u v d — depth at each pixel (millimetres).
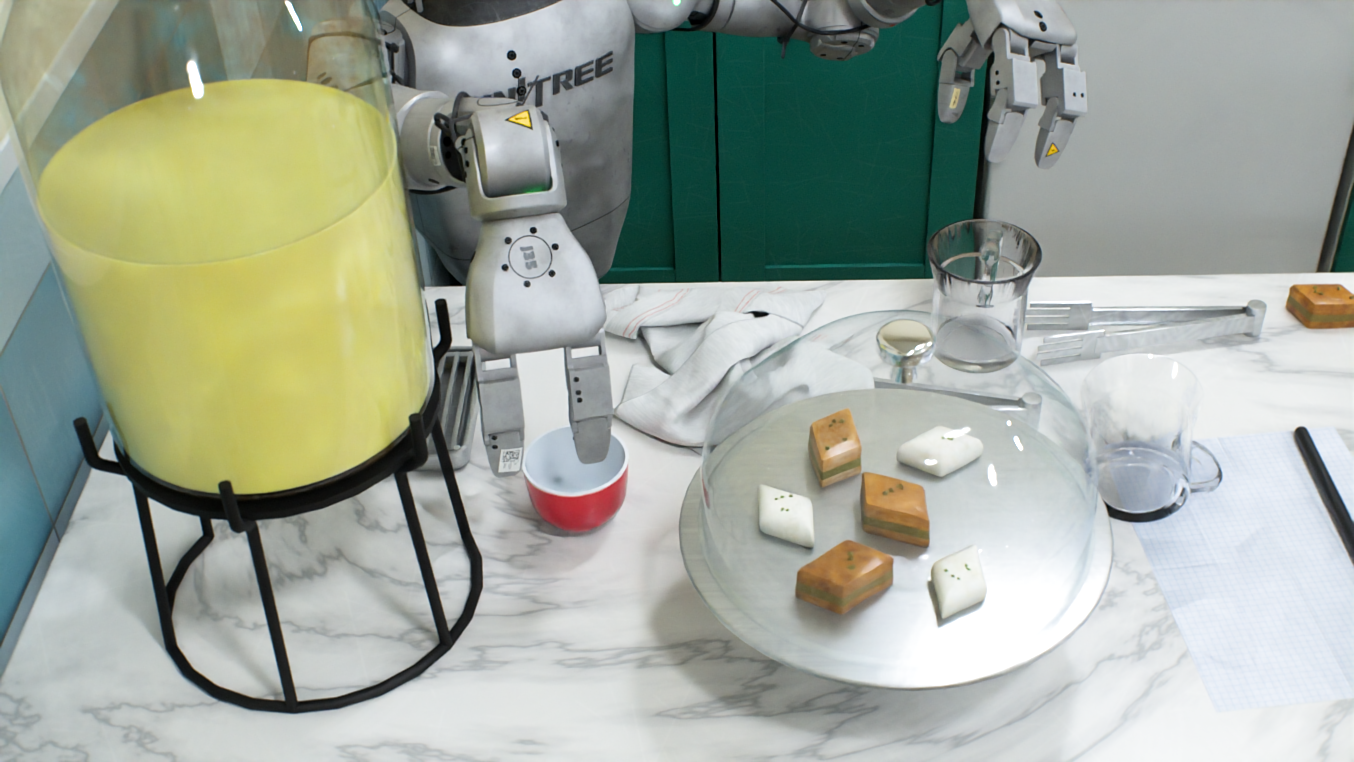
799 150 2591
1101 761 1024
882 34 2463
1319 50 2476
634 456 1253
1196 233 2686
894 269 2722
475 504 1218
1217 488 1207
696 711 1064
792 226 2681
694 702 1070
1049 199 2649
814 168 2612
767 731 1050
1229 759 1023
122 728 1068
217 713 1075
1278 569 1143
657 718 1061
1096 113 2549
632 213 2670
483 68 1366
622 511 1208
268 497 979
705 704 1068
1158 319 1347
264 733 1061
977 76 2496
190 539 1199
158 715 1075
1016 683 1074
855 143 2582
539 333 1045
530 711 1068
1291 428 1255
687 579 1154
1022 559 1033
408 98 1133
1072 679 1075
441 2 1367
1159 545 1165
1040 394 1294
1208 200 2646
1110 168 2611
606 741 1048
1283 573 1140
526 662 1100
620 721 1060
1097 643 1098
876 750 1036
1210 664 1081
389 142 910
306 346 909
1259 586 1132
